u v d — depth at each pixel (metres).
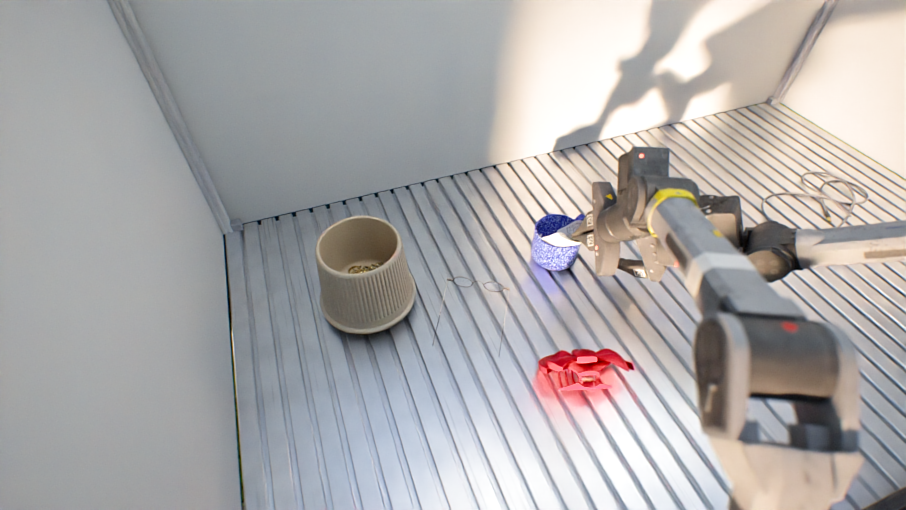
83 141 0.458
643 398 0.731
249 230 0.983
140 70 0.710
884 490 0.641
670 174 1.110
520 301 0.858
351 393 0.737
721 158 1.152
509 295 0.867
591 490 0.641
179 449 0.485
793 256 0.642
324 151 0.945
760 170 1.123
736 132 1.229
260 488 0.643
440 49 0.882
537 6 0.891
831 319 0.831
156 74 0.726
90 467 0.332
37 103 0.393
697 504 0.629
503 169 1.123
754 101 1.314
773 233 0.662
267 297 0.865
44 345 0.318
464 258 0.930
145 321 0.487
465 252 0.940
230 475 0.618
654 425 0.710
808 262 0.629
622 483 0.647
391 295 0.762
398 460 0.668
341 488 0.643
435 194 1.061
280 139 0.894
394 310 0.787
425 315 0.851
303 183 0.980
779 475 0.299
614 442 0.688
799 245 0.630
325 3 0.759
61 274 0.361
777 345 0.321
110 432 0.368
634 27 1.002
